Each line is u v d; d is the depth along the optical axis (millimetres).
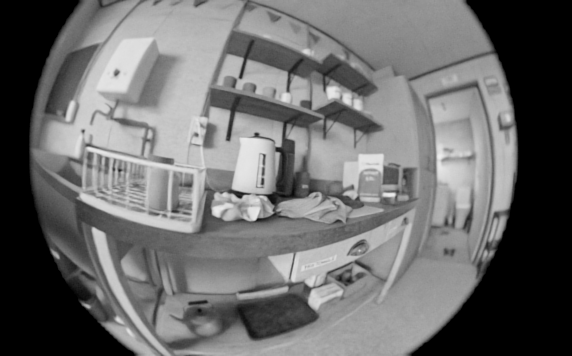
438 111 1671
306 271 260
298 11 943
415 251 778
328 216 318
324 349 228
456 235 800
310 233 242
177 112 628
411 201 512
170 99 615
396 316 278
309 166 891
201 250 170
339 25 1003
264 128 801
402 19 615
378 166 612
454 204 1398
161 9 553
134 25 473
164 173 205
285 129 843
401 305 357
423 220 815
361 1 652
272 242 213
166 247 150
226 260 644
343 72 940
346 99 844
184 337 169
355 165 804
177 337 151
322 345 264
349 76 967
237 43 661
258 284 687
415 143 723
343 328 369
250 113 757
